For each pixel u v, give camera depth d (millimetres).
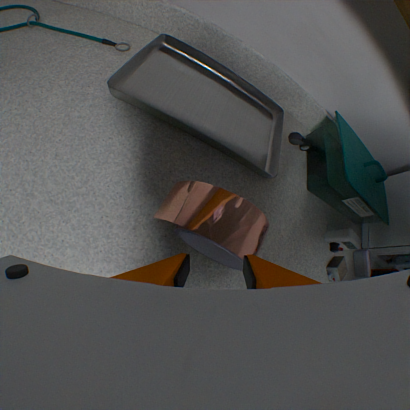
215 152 276
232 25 255
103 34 228
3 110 145
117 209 200
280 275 68
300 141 359
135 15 242
